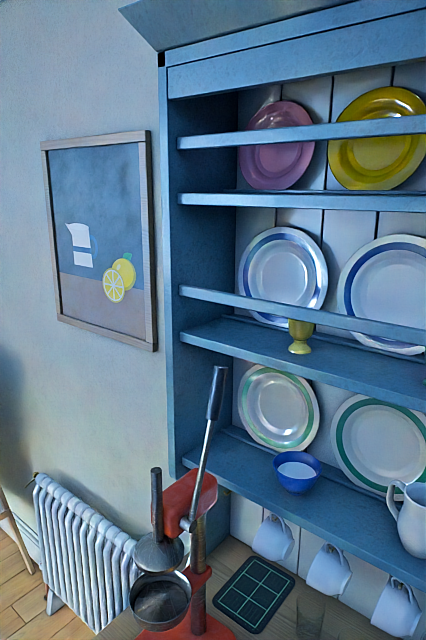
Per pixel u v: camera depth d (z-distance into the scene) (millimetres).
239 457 971
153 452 1414
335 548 830
